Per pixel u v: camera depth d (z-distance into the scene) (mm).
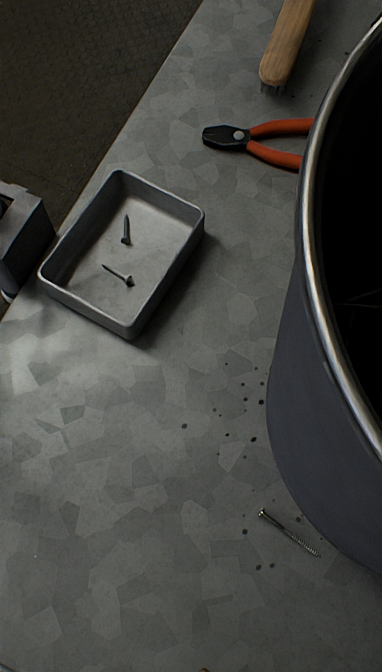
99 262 489
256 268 492
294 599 399
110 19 1807
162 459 433
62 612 395
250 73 571
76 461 432
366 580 404
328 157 215
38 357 461
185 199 516
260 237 503
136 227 502
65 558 407
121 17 1810
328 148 215
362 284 476
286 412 316
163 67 572
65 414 444
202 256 496
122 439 438
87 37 1778
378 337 462
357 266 462
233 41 586
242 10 601
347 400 174
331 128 217
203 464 432
